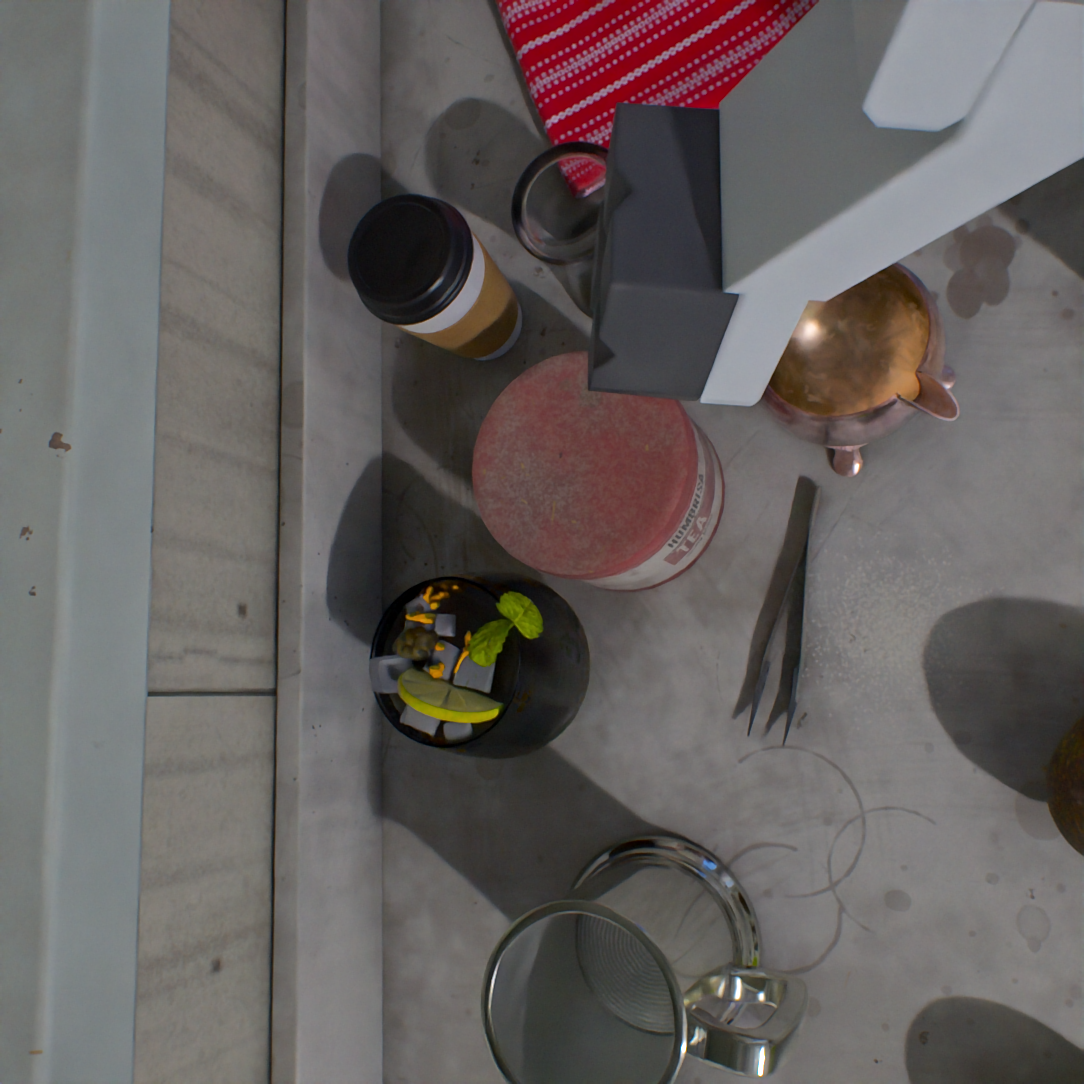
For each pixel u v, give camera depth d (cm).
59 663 14.0
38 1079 13.1
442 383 58.7
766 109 7.2
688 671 51.3
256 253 52.4
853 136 6.3
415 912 54.6
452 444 57.9
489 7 61.3
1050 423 47.0
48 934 13.4
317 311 54.0
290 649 50.3
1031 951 44.2
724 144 7.5
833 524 49.8
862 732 47.9
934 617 47.5
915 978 45.7
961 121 5.5
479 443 47.5
